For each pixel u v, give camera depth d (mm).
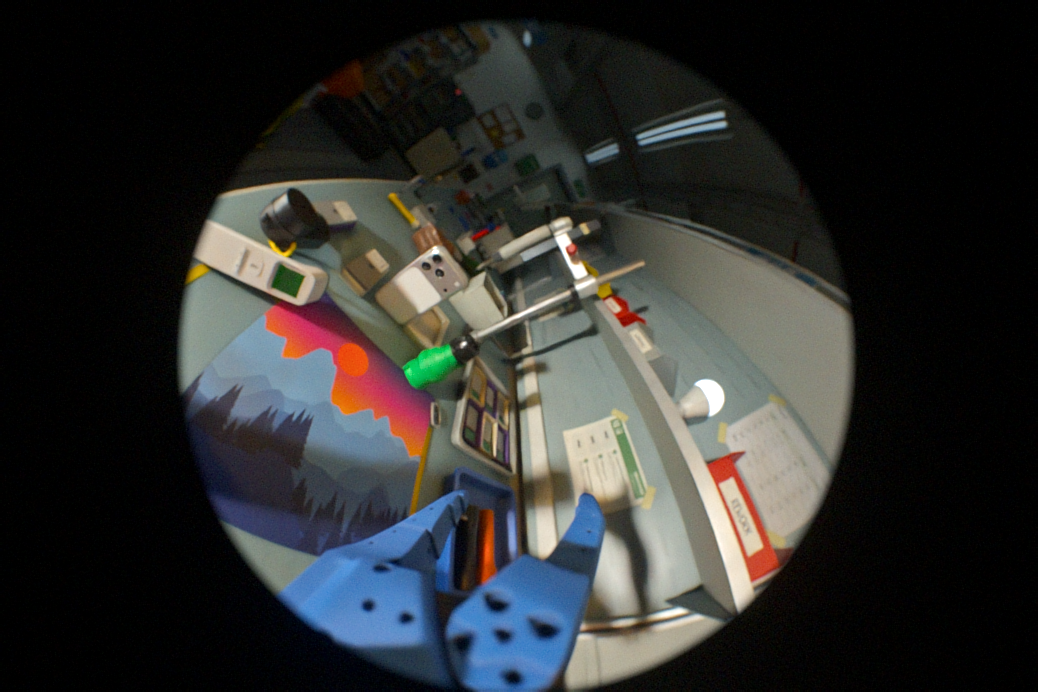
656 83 830
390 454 226
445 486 276
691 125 768
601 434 459
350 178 1187
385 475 206
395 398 270
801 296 171
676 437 223
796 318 194
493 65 1615
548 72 1709
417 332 349
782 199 549
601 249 1130
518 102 2087
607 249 1012
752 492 210
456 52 1270
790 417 230
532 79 1806
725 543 115
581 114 2194
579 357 657
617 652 173
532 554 338
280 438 119
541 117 2265
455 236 765
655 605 179
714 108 512
